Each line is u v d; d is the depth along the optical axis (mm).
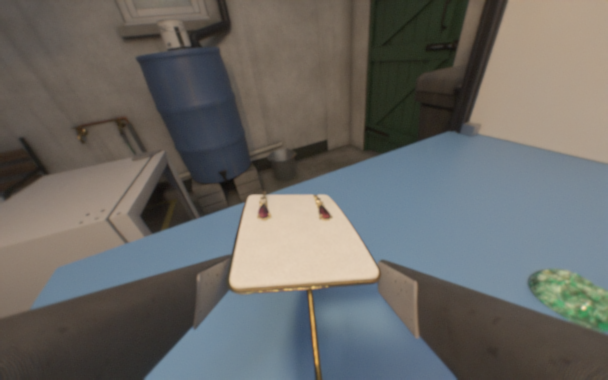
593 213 288
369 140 2543
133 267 304
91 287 283
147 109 1809
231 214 382
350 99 2568
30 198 673
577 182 344
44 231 510
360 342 195
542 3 383
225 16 1676
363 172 450
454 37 1407
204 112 1456
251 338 209
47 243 508
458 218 309
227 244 320
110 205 577
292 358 191
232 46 1848
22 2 1309
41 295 282
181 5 1644
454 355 57
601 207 295
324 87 2367
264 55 1981
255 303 238
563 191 330
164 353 61
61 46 1454
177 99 1377
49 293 283
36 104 1531
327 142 2724
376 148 2474
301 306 229
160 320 58
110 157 1858
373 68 2130
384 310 216
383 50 1924
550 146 433
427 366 176
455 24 1378
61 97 1567
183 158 1676
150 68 1304
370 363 182
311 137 2597
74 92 1582
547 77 406
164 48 1674
